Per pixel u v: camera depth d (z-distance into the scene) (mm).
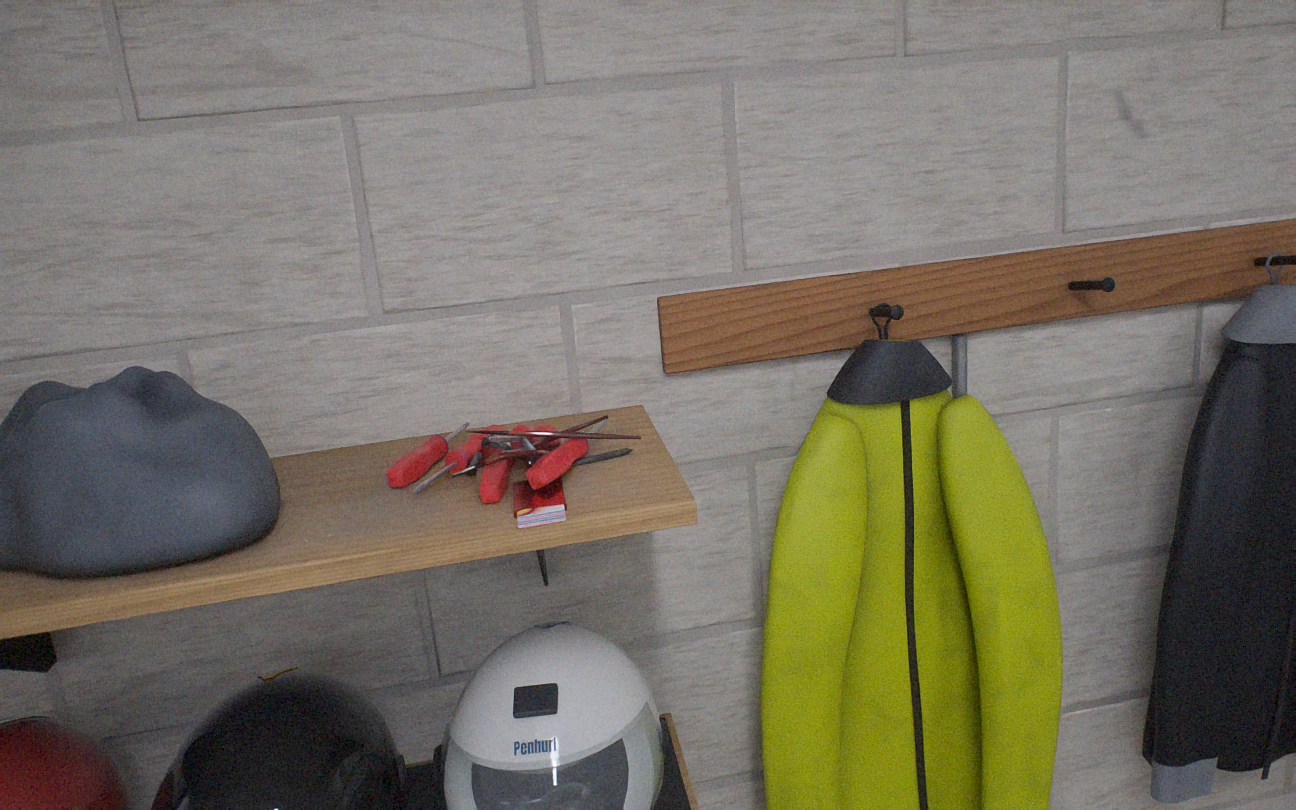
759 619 1233
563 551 1157
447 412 1090
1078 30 1123
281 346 1037
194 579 741
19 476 757
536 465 841
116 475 748
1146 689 1382
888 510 1101
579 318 1093
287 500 907
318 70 978
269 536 817
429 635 1152
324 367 1052
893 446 1089
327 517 849
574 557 1162
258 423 1052
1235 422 1140
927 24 1087
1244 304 1187
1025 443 1244
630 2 1021
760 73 1066
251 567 753
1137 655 1363
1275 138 1207
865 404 1068
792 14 1056
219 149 980
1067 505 1279
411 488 905
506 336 1082
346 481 946
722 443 1163
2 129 938
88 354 1004
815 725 1097
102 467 749
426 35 990
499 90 1018
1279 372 1171
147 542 745
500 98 1021
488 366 1086
